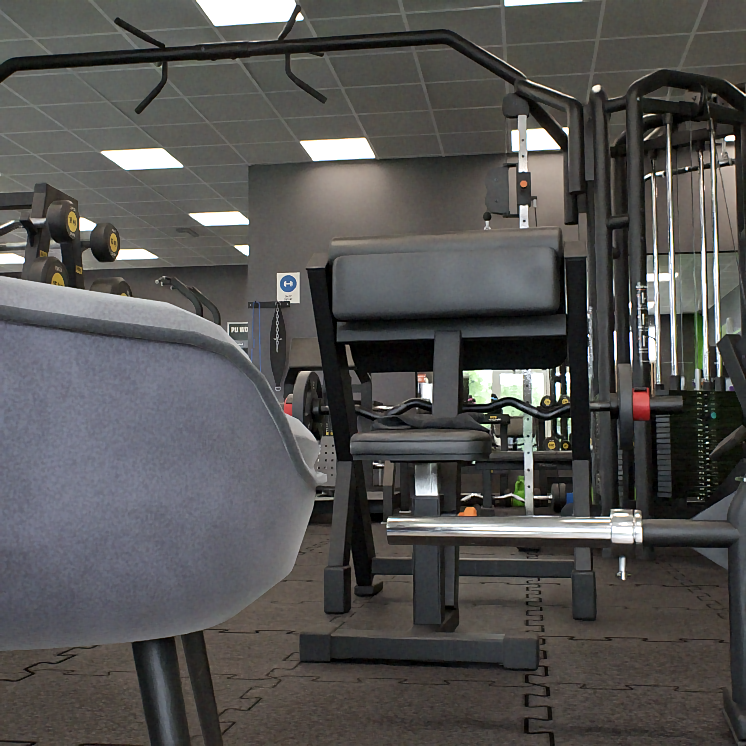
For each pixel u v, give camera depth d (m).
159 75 7.301
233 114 8.144
